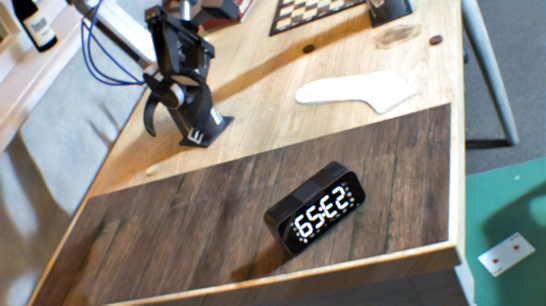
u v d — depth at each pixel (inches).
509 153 87.73
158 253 47.89
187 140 58.31
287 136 52.48
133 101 79.02
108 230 53.01
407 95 49.48
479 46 80.88
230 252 44.63
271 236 44.13
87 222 55.33
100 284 47.94
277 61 62.90
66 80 69.46
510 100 95.94
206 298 42.90
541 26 106.69
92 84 73.09
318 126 51.71
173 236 48.70
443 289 39.91
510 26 110.59
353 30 61.29
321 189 41.16
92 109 72.18
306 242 41.65
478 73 104.38
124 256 49.36
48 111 66.08
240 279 42.19
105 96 74.64
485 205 55.96
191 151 56.97
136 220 52.39
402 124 47.32
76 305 47.19
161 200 53.06
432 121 46.11
